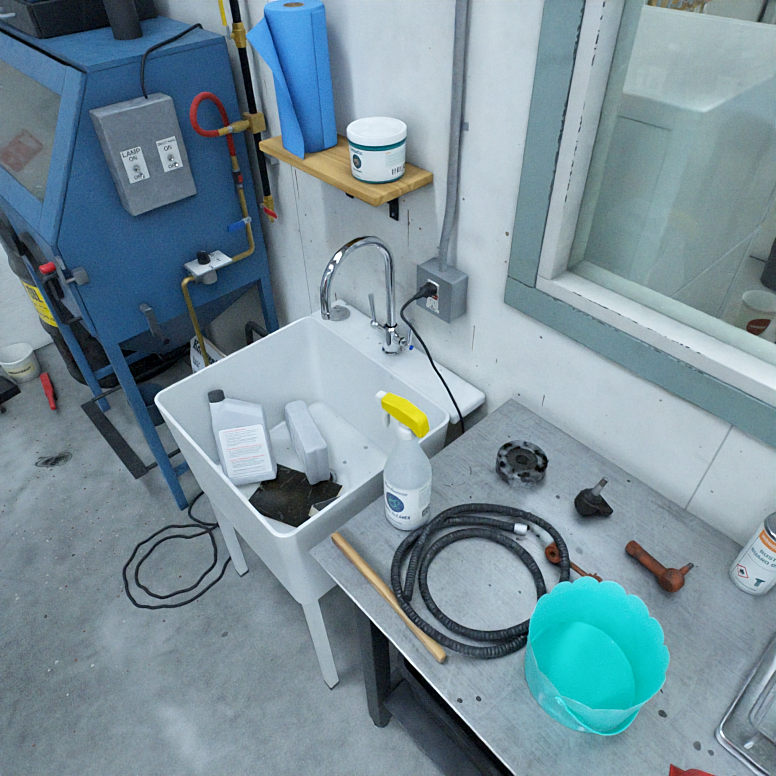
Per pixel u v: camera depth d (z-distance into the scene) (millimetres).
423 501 1041
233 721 1689
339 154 1265
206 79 1475
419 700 1472
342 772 1591
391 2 1058
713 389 943
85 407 2405
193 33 1478
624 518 1100
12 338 2822
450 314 1283
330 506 1184
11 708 1728
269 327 2056
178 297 1737
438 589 1006
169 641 1861
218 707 1717
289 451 1698
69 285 1503
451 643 907
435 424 1420
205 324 2108
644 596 989
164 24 1556
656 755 820
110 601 1963
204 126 1532
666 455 1091
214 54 1457
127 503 2251
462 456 1218
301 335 1667
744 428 935
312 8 1104
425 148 1171
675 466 1088
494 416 1298
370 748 1631
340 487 1595
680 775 775
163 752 1636
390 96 1173
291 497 1576
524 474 1140
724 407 943
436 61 1047
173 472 2085
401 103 1160
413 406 924
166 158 1446
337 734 1658
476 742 1436
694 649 923
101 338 1636
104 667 1807
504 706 870
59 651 1846
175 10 1628
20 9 1457
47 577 2033
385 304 1555
